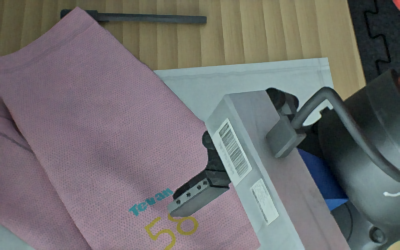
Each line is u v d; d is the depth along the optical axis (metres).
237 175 0.260
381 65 1.601
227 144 0.264
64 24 0.589
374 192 0.265
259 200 0.249
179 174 0.523
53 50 0.585
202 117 0.550
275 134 0.249
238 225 0.501
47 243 0.489
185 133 0.540
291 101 0.337
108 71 0.572
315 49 0.580
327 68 0.569
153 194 0.508
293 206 0.240
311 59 0.574
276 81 0.564
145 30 0.595
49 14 0.608
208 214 0.504
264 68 0.571
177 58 0.580
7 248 0.500
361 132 0.223
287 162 0.253
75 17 0.587
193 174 0.523
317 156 0.308
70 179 0.509
